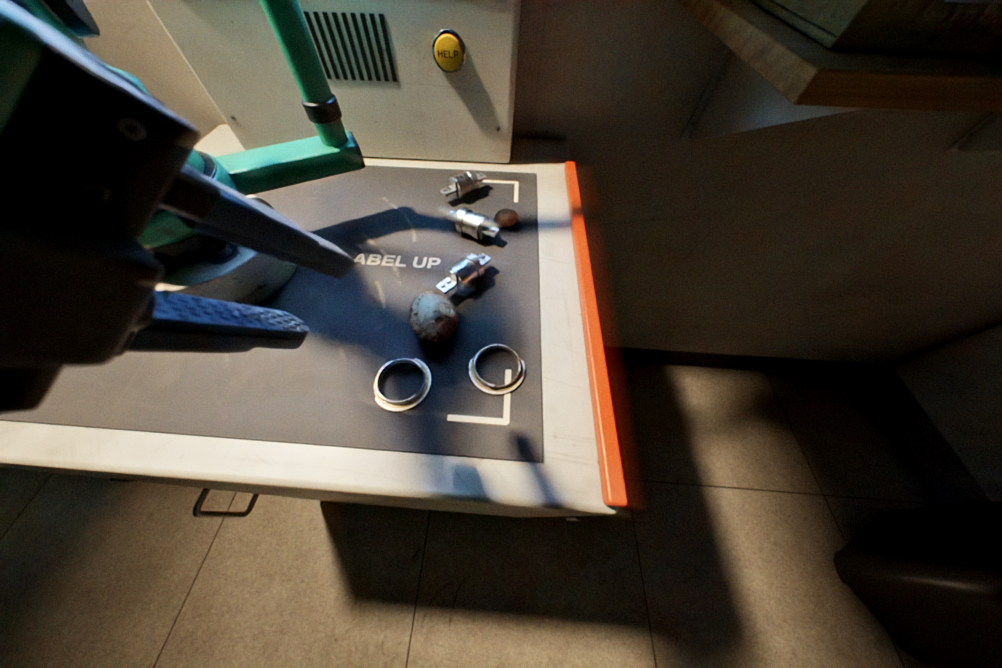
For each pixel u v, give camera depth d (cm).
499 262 34.0
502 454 22.8
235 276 27.1
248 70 37.8
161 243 23.6
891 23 19.2
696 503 90.4
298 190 41.3
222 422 24.0
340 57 36.0
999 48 19.6
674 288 79.6
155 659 71.7
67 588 78.7
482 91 37.9
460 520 87.6
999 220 57.3
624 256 71.6
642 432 101.7
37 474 93.3
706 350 104.9
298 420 24.1
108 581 79.5
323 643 73.4
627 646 73.6
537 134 50.4
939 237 61.3
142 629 74.5
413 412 24.5
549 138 50.8
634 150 51.5
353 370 26.5
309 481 21.9
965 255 64.5
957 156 48.7
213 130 51.0
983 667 59.6
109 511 88.1
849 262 68.3
